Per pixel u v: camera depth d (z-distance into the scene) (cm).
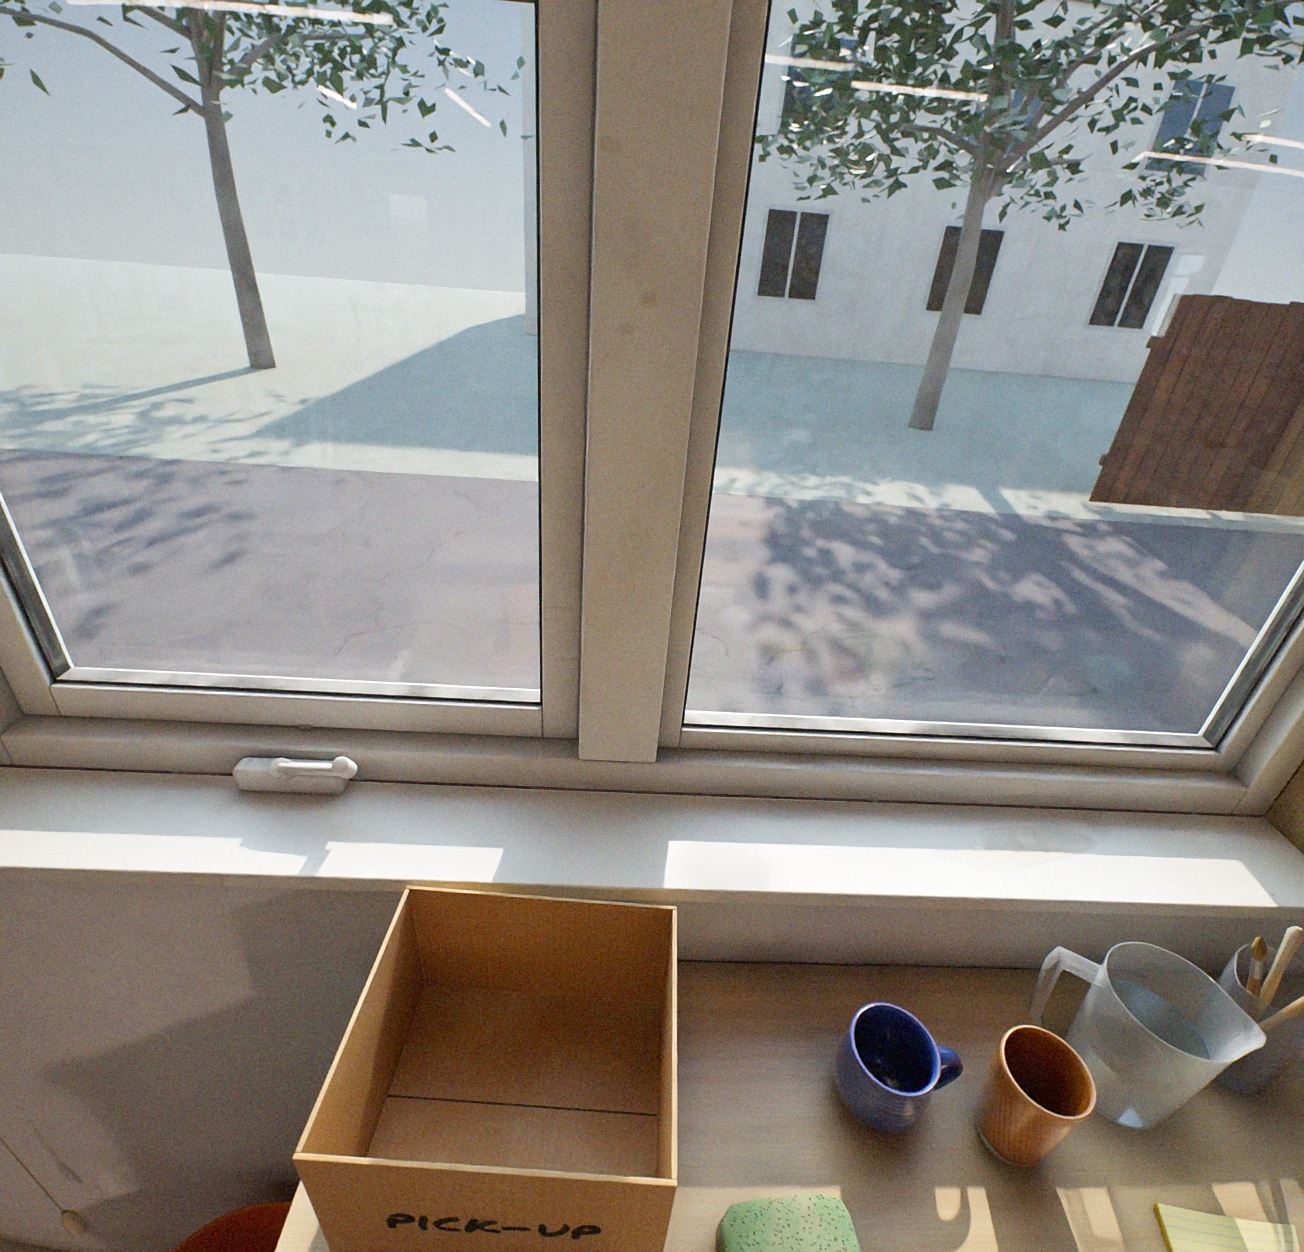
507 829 72.9
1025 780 80.0
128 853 66.5
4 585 68.3
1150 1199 59.1
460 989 70.5
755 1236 52.3
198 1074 86.1
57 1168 98.5
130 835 68.4
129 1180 100.4
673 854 71.6
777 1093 64.6
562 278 55.3
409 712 77.0
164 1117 91.2
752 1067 66.5
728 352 58.9
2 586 68.2
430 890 63.2
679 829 74.8
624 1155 58.7
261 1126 93.0
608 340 54.7
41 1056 83.4
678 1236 54.6
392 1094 61.5
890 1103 58.1
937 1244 55.4
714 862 71.1
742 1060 67.0
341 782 74.4
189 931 72.0
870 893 69.0
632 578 65.5
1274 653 76.1
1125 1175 60.6
